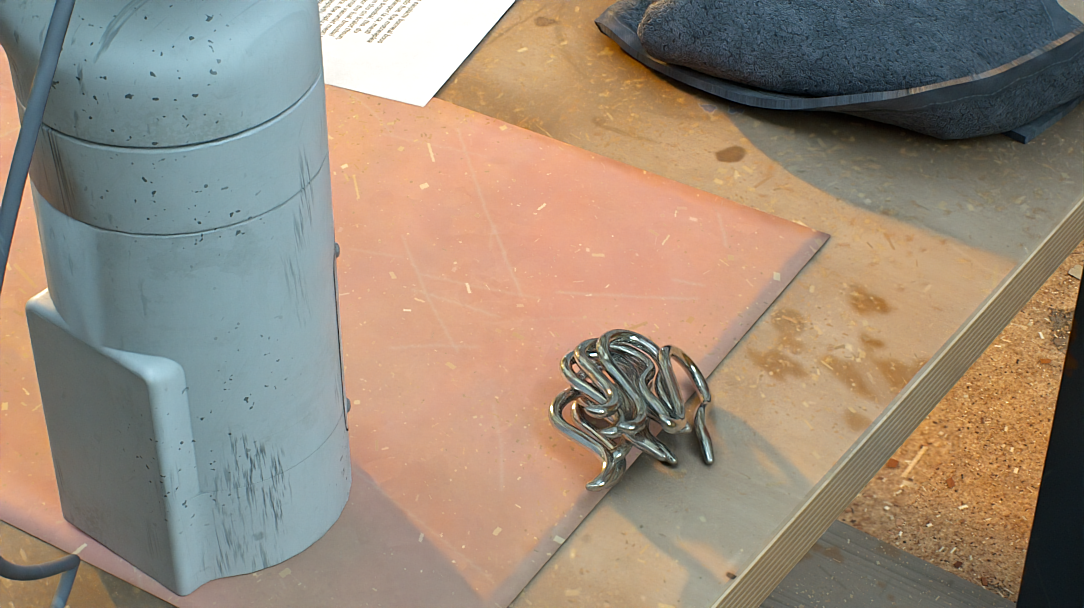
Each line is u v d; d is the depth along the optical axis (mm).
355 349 809
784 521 738
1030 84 899
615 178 898
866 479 790
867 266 852
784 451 765
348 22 997
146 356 655
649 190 891
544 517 738
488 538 730
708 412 773
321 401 699
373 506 742
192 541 698
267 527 707
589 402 770
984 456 1952
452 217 876
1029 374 2043
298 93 626
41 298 678
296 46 618
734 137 924
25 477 753
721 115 937
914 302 833
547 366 801
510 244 862
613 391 751
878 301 834
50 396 698
